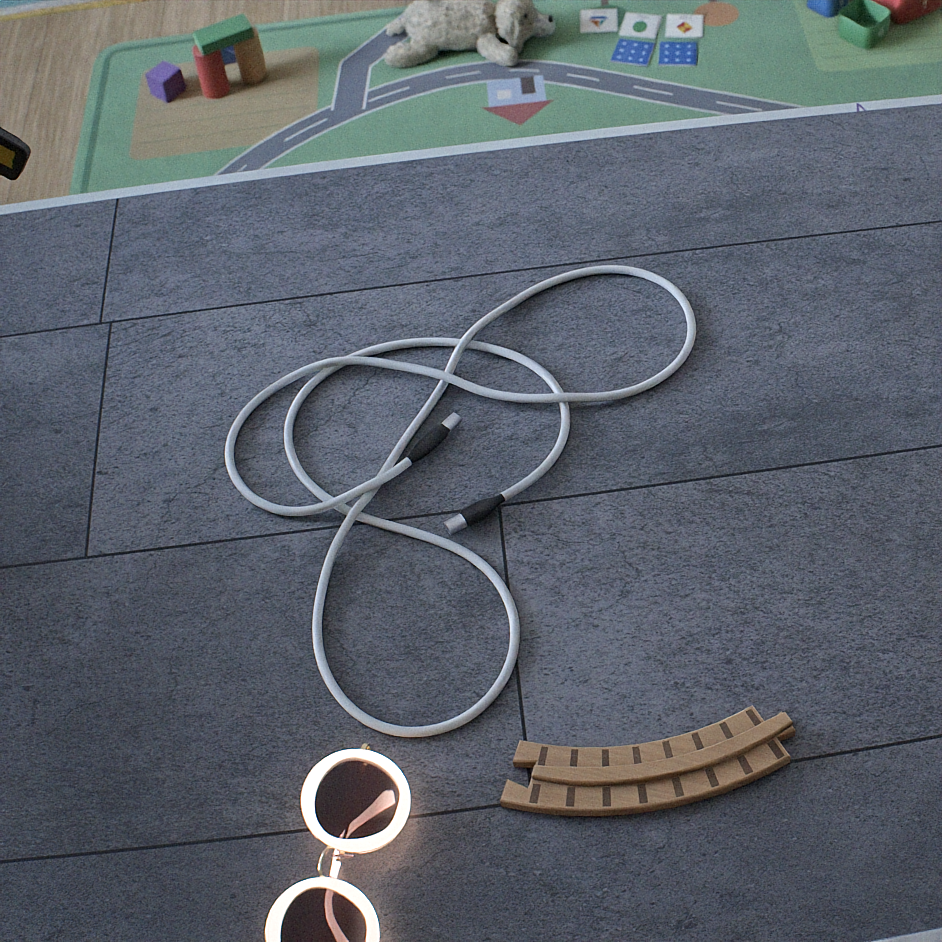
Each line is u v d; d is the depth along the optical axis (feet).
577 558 3.187
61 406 3.395
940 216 3.898
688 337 3.574
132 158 6.766
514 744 2.899
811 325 3.638
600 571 3.168
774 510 3.285
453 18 7.162
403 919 2.654
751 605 3.127
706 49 7.377
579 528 3.236
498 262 3.740
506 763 2.872
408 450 3.354
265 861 2.711
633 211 3.872
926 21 7.590
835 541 3.237
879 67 7.330
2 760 2.805
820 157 4.029
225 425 3.379
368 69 7.215
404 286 3.678
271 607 3.074
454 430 3.396
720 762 2.859
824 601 3.139
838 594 3.151
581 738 2.914
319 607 3.058
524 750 2.859
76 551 3.137
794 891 2.724
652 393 3.485
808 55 7.372
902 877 2.748
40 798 2.758
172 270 3.691
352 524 3.186
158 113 6.977
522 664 3.016
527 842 2.767
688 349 3.551
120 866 2.681
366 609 3.083
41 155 6.791
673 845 2.776
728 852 2.771
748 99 7.137
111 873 2.670
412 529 3.193
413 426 3.373
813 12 7.604
